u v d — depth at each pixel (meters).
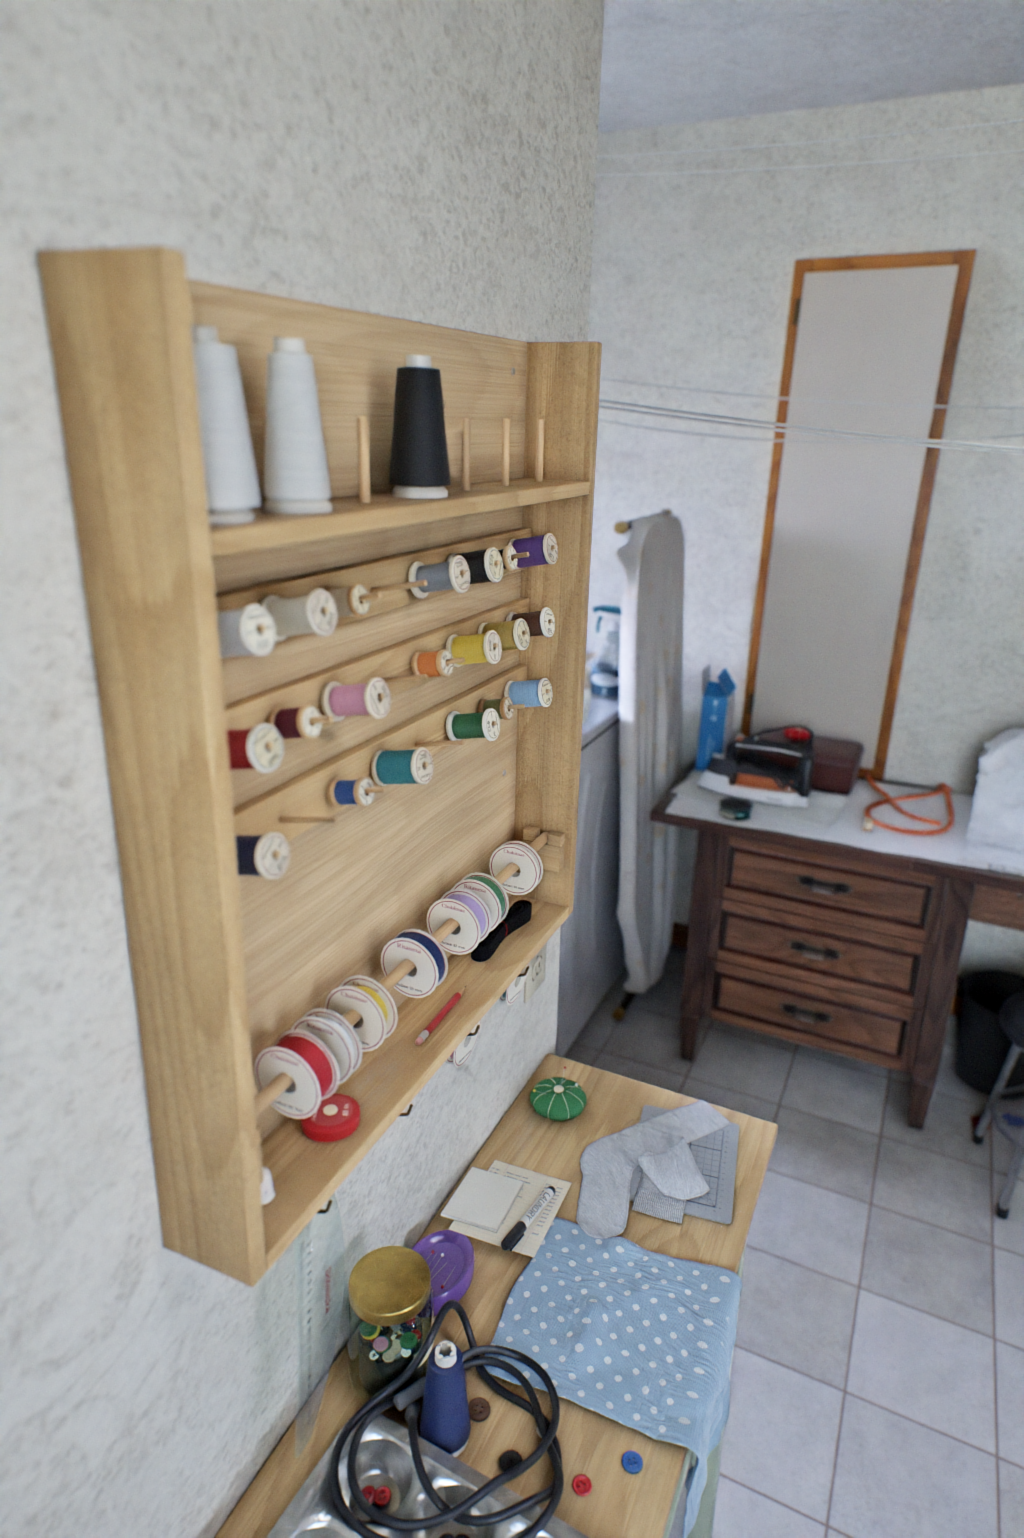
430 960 0.891
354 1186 0.991
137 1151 0.687
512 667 1.117
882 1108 2.599
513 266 0.980
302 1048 0.747
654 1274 1.106
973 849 2.337
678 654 2.919
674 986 3.121
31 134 0.496
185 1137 0.677
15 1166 0.592
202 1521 0.843
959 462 2.575
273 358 0.616
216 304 0.615
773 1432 1.777
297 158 0.672
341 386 0.743
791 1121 2.541
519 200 0.970
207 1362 0.809
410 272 0.816
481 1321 1.052
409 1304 0.930
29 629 0.537
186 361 0.497
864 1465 1.731
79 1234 0.650
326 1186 0.767
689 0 1.863
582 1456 0.924
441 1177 1.195
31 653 0.541
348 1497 0.885
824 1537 1.624
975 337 2.481
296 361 0.615
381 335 0.781
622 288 2.800
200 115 0.591
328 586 0.749
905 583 2.698
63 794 0.576
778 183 2.563
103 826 0.608
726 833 2.473
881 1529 1.638
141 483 0.521
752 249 2.632
